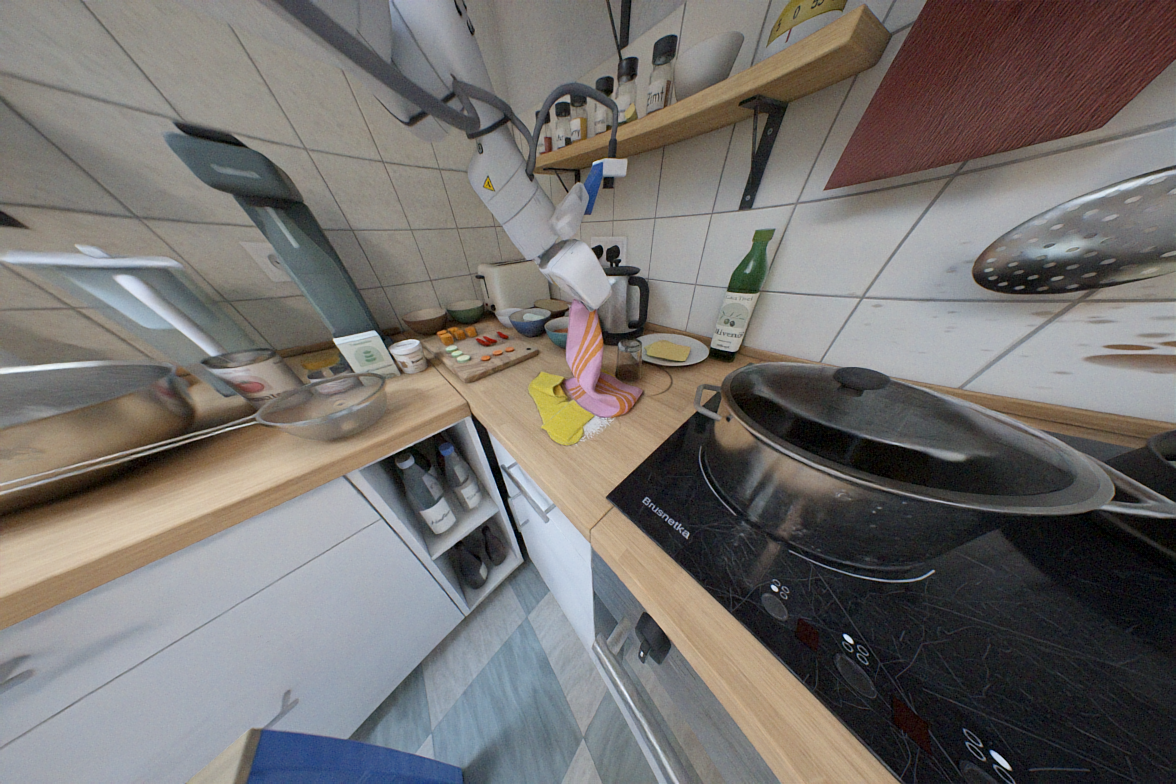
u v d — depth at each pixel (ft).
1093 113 1.065
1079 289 1.177
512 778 2.420
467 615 3.214
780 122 1.582
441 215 2.930
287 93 2.169
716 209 1.929
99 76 1.876
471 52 0.802
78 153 1.902
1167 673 0.789
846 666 0.724
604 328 2.431
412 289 3.002
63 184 1.909
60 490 1.325
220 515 1.258
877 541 0.789
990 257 1.229
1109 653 0.800
